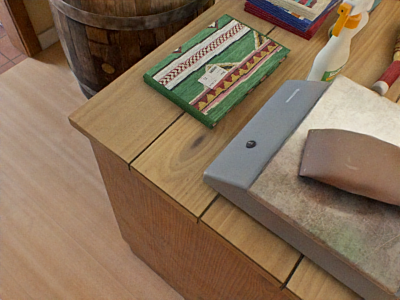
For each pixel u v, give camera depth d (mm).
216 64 780
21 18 1775
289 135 584
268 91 774
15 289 1284
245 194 553
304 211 502
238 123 720
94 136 687
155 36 1201
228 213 608
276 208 504
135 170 651
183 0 1156
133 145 679
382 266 463
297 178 532
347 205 511
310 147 546
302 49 857
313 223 493
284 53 812
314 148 540
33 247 1372
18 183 1523
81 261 1350
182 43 851
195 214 605
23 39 1852
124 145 678
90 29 1182
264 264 562
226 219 602
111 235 1412
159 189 633
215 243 684
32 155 1605
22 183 1524
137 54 1243
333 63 700
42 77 1879
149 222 908
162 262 1126
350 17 638
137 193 810
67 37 1290
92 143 786
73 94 1821
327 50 695
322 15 886
